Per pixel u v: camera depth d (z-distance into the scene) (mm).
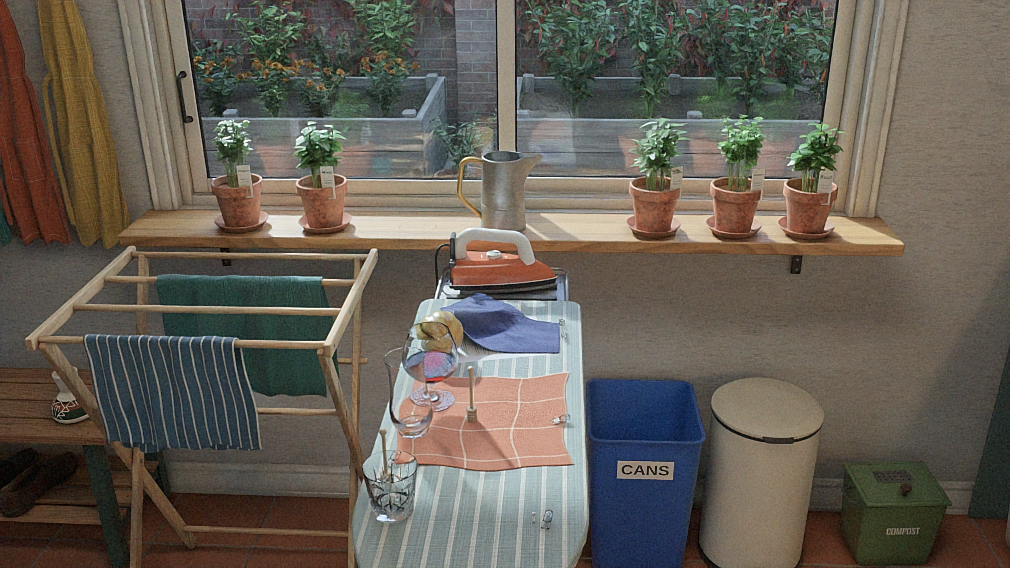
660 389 2607
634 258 2493
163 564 2601
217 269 2583
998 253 2424
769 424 2315
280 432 2801
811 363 2594
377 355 2668
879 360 2577
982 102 2263
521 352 1885
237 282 2116
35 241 2580
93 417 2075
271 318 2145
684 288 2521
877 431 2674
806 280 2490
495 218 2283
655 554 2503
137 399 1921
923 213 2391
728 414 2369
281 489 2875
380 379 2701
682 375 2635
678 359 2614
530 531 1383
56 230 2517
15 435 2404
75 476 2726
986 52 2213
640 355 2616
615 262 2501
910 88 2260
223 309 1983
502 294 2177
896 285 2480
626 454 2355
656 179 2284
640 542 2487
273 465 2844
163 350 1861
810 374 2609
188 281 2119
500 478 1503
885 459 2713
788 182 2285
